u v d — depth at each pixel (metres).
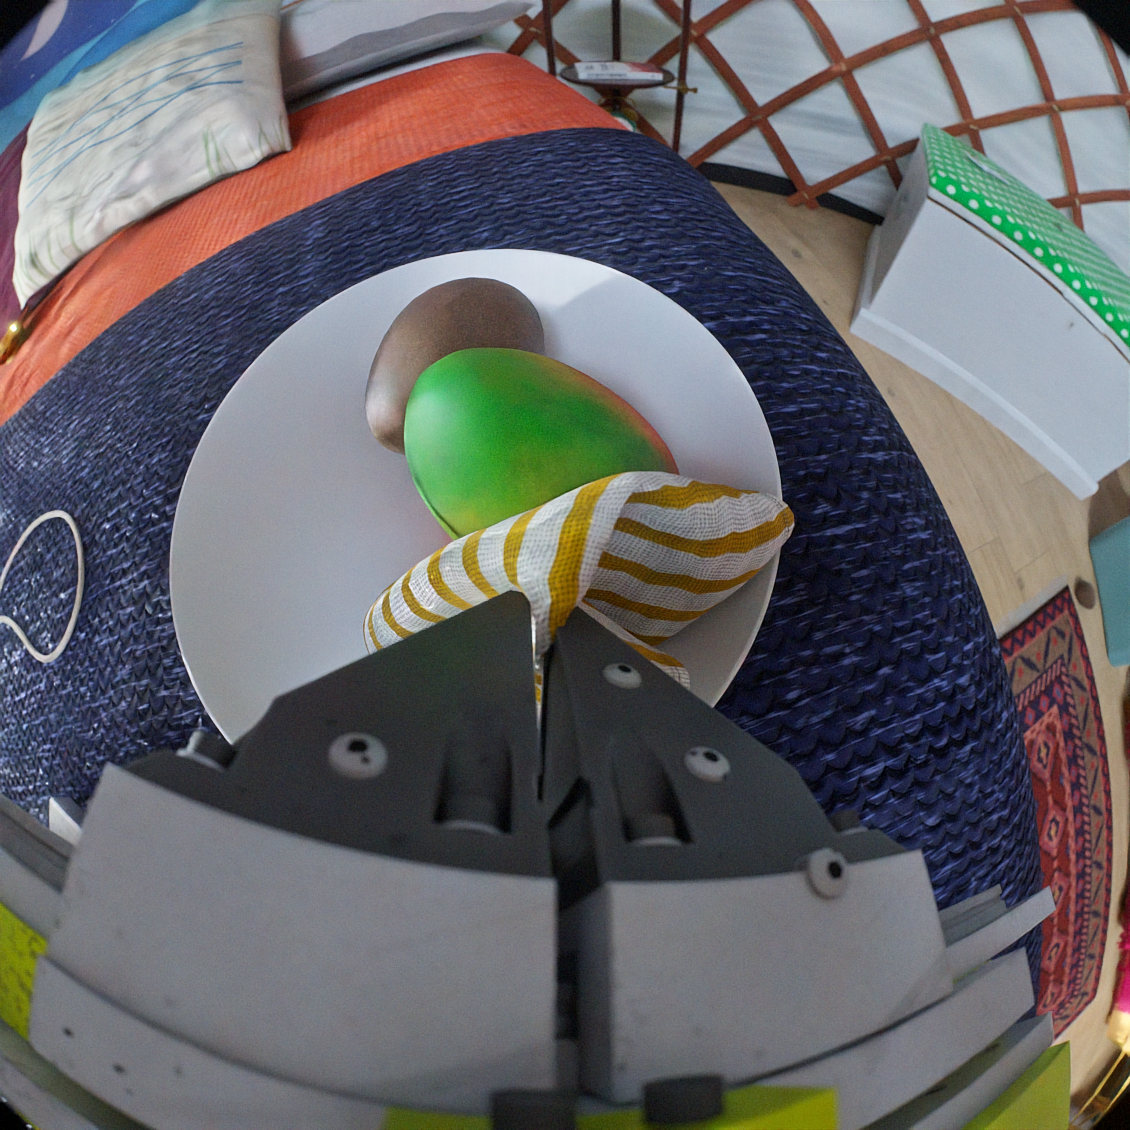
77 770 0.164
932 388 0.917
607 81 0.674
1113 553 0.665
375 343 0.198
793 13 0.517
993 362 0.759
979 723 0.153
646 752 0.058
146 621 0.186
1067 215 0.576
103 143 0.219
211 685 0.139
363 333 0.195
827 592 0.171
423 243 0.245
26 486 0.231
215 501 0.169
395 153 0.316
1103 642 0.696
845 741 0.155
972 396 0.870
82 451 0.229
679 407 0.175
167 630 0.184
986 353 0.756
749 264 0.230
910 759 0.150
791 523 0.127
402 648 0.066
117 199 0.279
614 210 0.244
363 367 0.199
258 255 0.259
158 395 0.232
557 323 0.193
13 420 0.262
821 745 0.155
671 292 0.219
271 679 0.155
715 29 0.643
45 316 0.349
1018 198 0.495
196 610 0.151
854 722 0.156
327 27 0.317
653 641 0.141
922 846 0.138
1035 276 0.509
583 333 0.191
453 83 0.375
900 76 0.566
